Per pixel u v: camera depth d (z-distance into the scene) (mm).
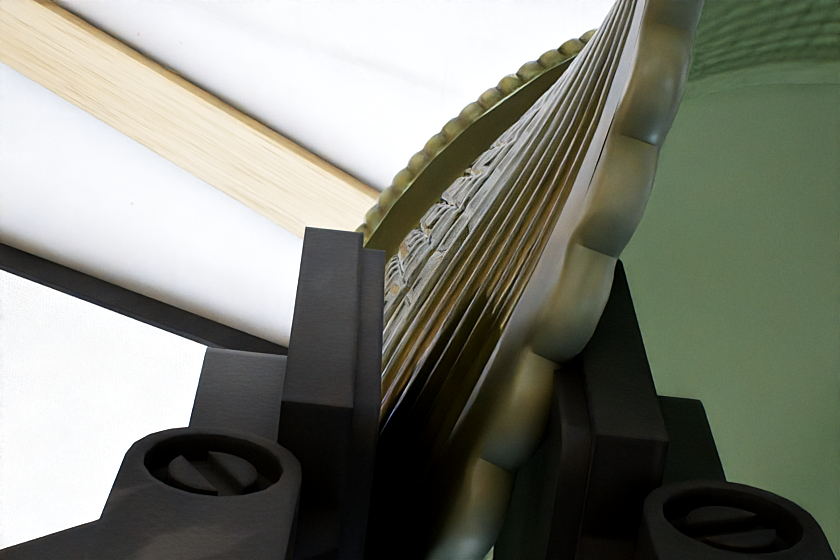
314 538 147
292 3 526
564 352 160
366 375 157
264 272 569
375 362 159
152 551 131
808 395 260
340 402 149
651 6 157
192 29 542
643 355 162
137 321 581
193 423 162
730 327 252
